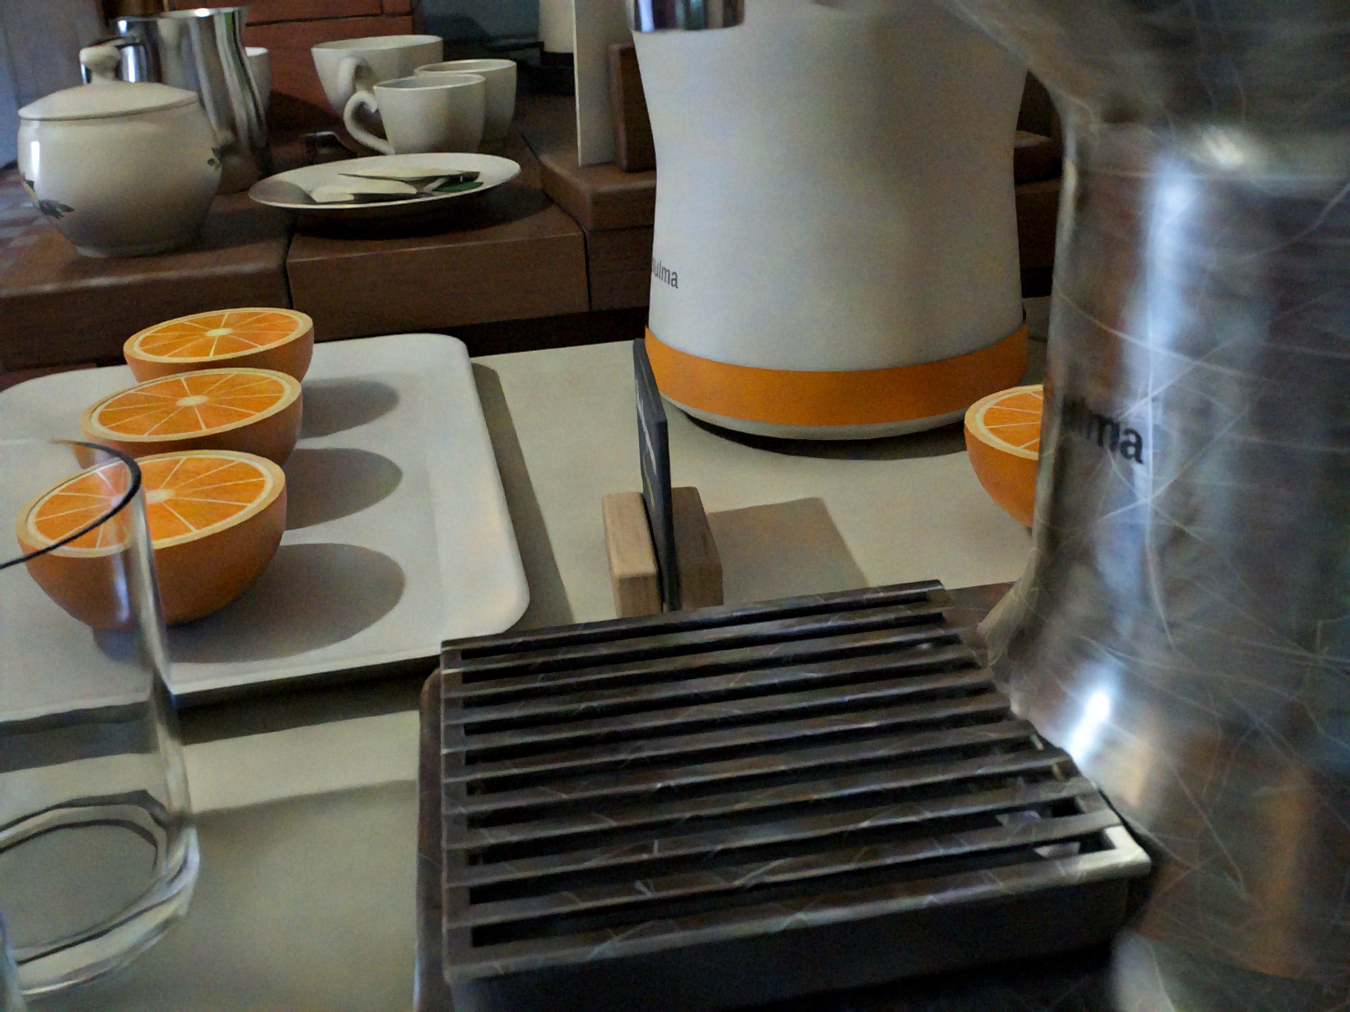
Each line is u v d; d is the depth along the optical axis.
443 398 0.555
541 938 0.221
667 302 0.515
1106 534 0.250
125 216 0.625
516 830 0.247
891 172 0.459
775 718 0.307
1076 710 0.263
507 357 0.631
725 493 0.475
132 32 0.744
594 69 0.650
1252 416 0.220
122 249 0.641
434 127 0.772
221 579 0.369
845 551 0.428
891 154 0.456
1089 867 0.230
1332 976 0.230
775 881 0.232
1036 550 0.281
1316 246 0.206
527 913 0.227
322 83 0.934
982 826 0.268
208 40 0.754
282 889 0.292
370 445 0.519
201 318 0.560
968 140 0.466
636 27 0.212
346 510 0.463
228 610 0.400
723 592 0.395
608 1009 0.224
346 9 0.988
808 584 0.409
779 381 0.485
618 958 0.221
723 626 0.322
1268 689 0.235
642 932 0.221
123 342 0.617
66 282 0.604
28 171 0.620
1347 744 0.233
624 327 0.678
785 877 0.233
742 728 0.275
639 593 0.390
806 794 0.253
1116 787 0.252
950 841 0.238
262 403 0.456
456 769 0.266
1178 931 0.241
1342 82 0.184
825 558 0.425
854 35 0.433
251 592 0.410
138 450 0.430
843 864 0.234
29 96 7.347
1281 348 0.214
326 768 0.333
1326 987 0.230
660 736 0.303
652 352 0.532
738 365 0.490
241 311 0.567
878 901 0.225
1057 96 0.240
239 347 0.518
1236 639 0.235
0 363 0.611
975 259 0.484
